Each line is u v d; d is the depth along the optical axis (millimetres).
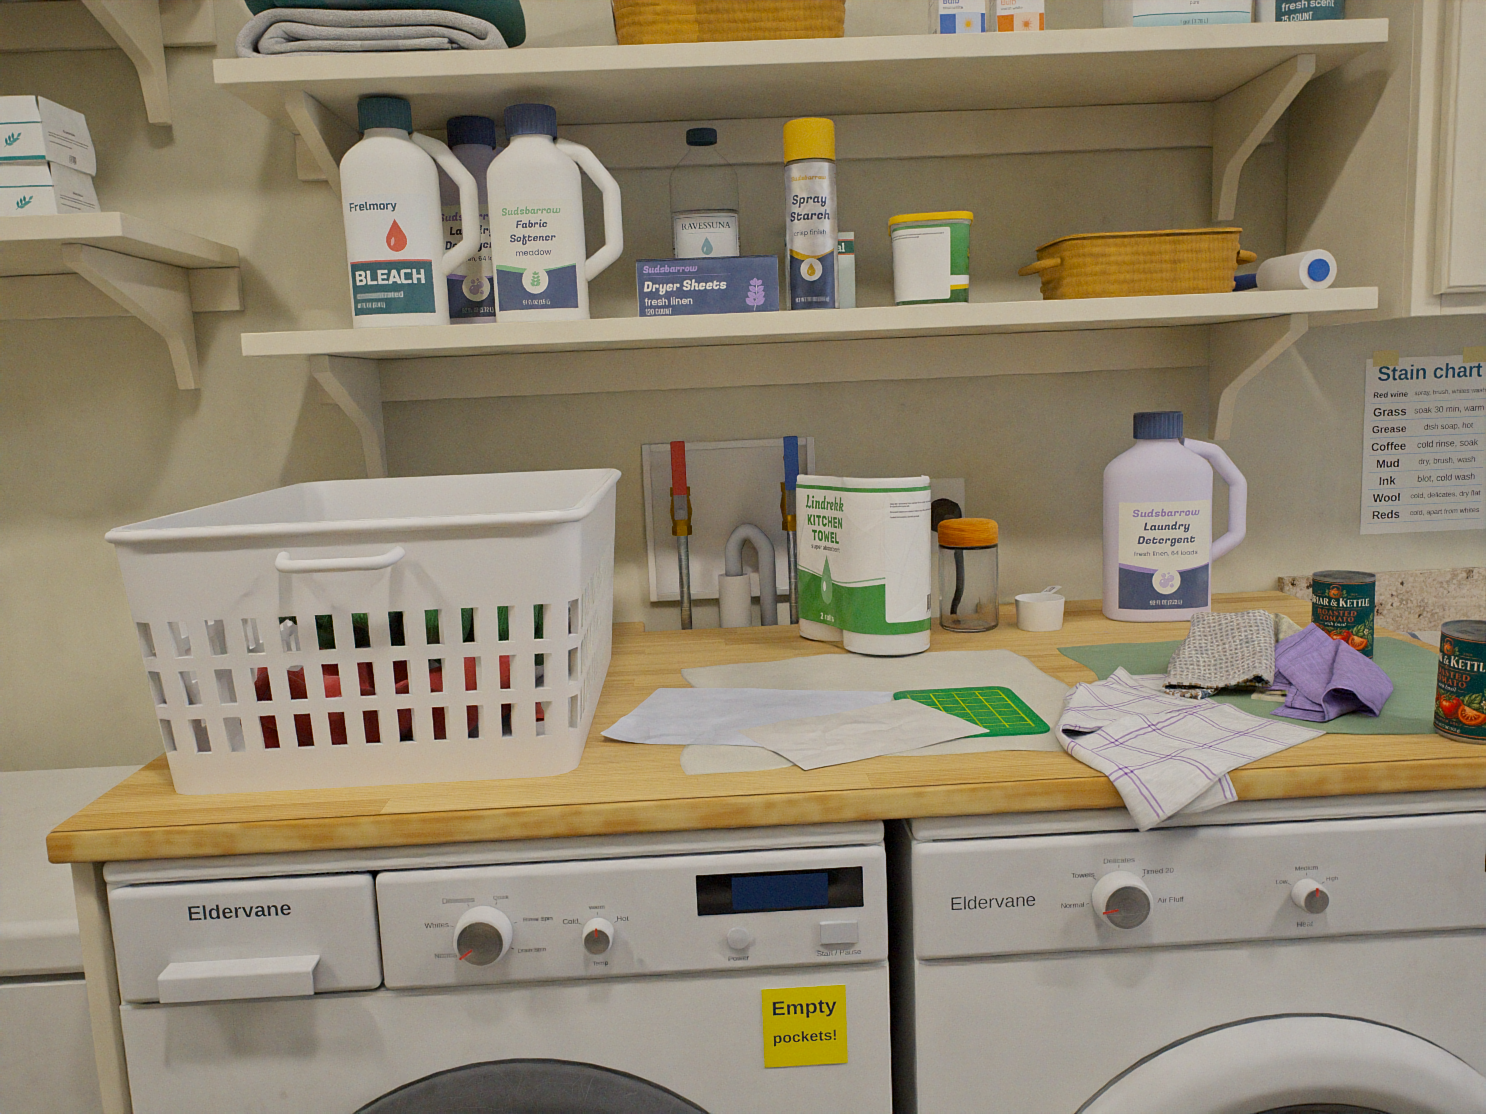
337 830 1017
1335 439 1819
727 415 1781
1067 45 1430
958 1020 1074
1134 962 1071
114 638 1798
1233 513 1658
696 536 1800
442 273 1526
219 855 1031
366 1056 1059
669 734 1214
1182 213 1761
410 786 1088
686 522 1750
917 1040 1078
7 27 1648
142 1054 1051
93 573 1782
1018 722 1195
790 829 1041
